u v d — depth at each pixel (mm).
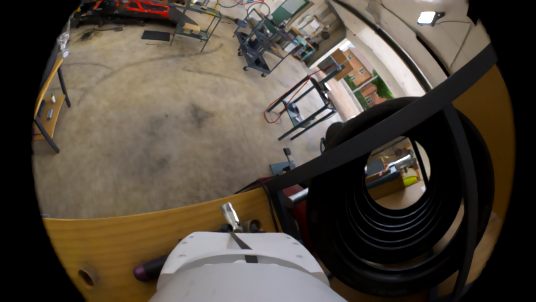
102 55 634
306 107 3262
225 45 2285
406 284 172
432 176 509
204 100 1482
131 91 899
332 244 372
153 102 1050
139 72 1000
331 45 4730
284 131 2226
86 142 482
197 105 1394
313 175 333
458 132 116
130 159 760
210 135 1363
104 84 672
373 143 240
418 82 1703
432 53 867
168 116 1122
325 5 3337
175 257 54
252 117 1888
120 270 92
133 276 104
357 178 706
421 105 167
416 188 991
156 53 1214
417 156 600
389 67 2907
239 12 3067
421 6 468
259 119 1963
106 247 95
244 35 2672
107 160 609
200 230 244
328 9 3512
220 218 285
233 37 2659
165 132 1053
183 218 233
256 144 1725
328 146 371
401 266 347
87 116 512
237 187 1319
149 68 1102
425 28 696
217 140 1395
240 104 1845
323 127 3418
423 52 1111
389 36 1850
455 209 205
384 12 1287
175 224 217
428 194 522
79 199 323
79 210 293
